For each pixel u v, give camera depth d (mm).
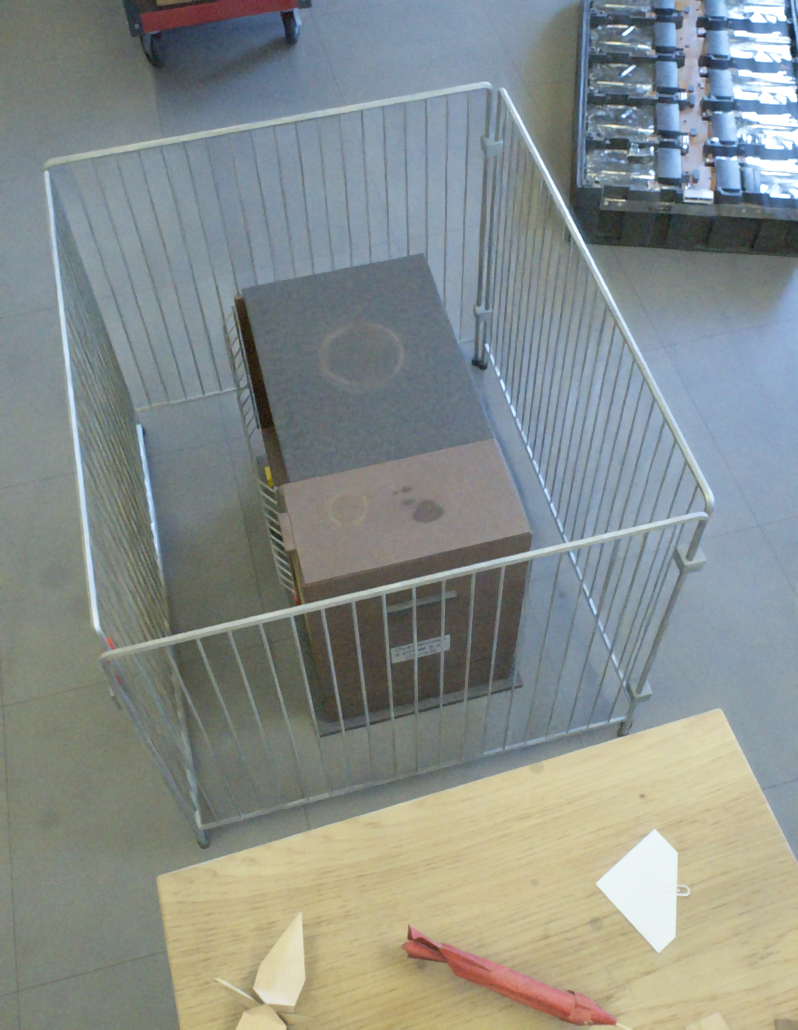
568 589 1889
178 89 2721
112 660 1197
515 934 943
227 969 933
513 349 2207
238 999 890
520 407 2121
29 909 1604
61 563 1941
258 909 960
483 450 1488
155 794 1698
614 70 2504
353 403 1548
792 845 1633
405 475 1467
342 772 1712
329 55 2789
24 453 2083
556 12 2876
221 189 2504
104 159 2573
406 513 1433
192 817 1547
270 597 1893
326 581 1384
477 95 2682
